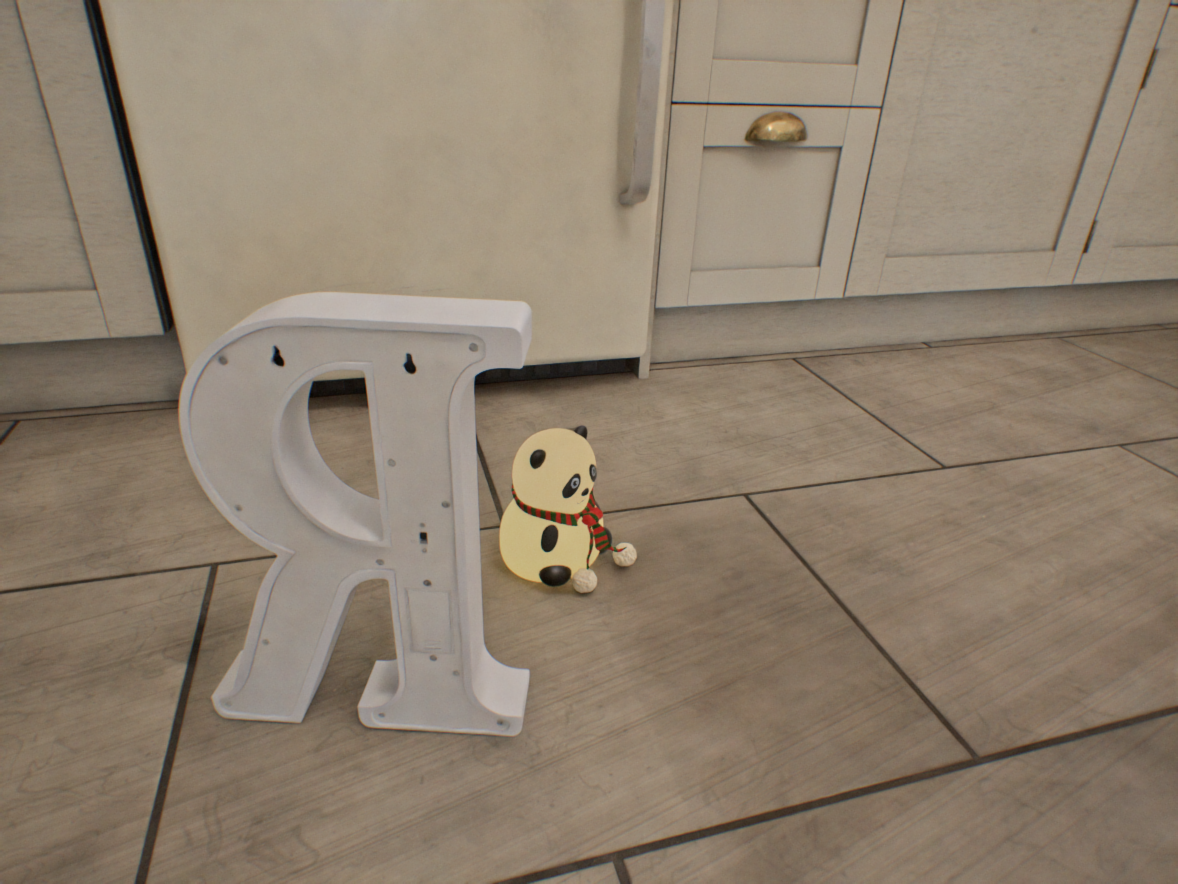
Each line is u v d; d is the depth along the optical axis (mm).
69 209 910
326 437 1020
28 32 817
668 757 579
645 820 531
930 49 1117
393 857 500
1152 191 1372
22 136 864
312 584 528
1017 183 1281
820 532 861
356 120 899
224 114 858
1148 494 966
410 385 452
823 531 863
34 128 864
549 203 1010
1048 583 792
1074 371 1346
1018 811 549
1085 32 1185
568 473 708
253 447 477
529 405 1134
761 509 901
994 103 1198
